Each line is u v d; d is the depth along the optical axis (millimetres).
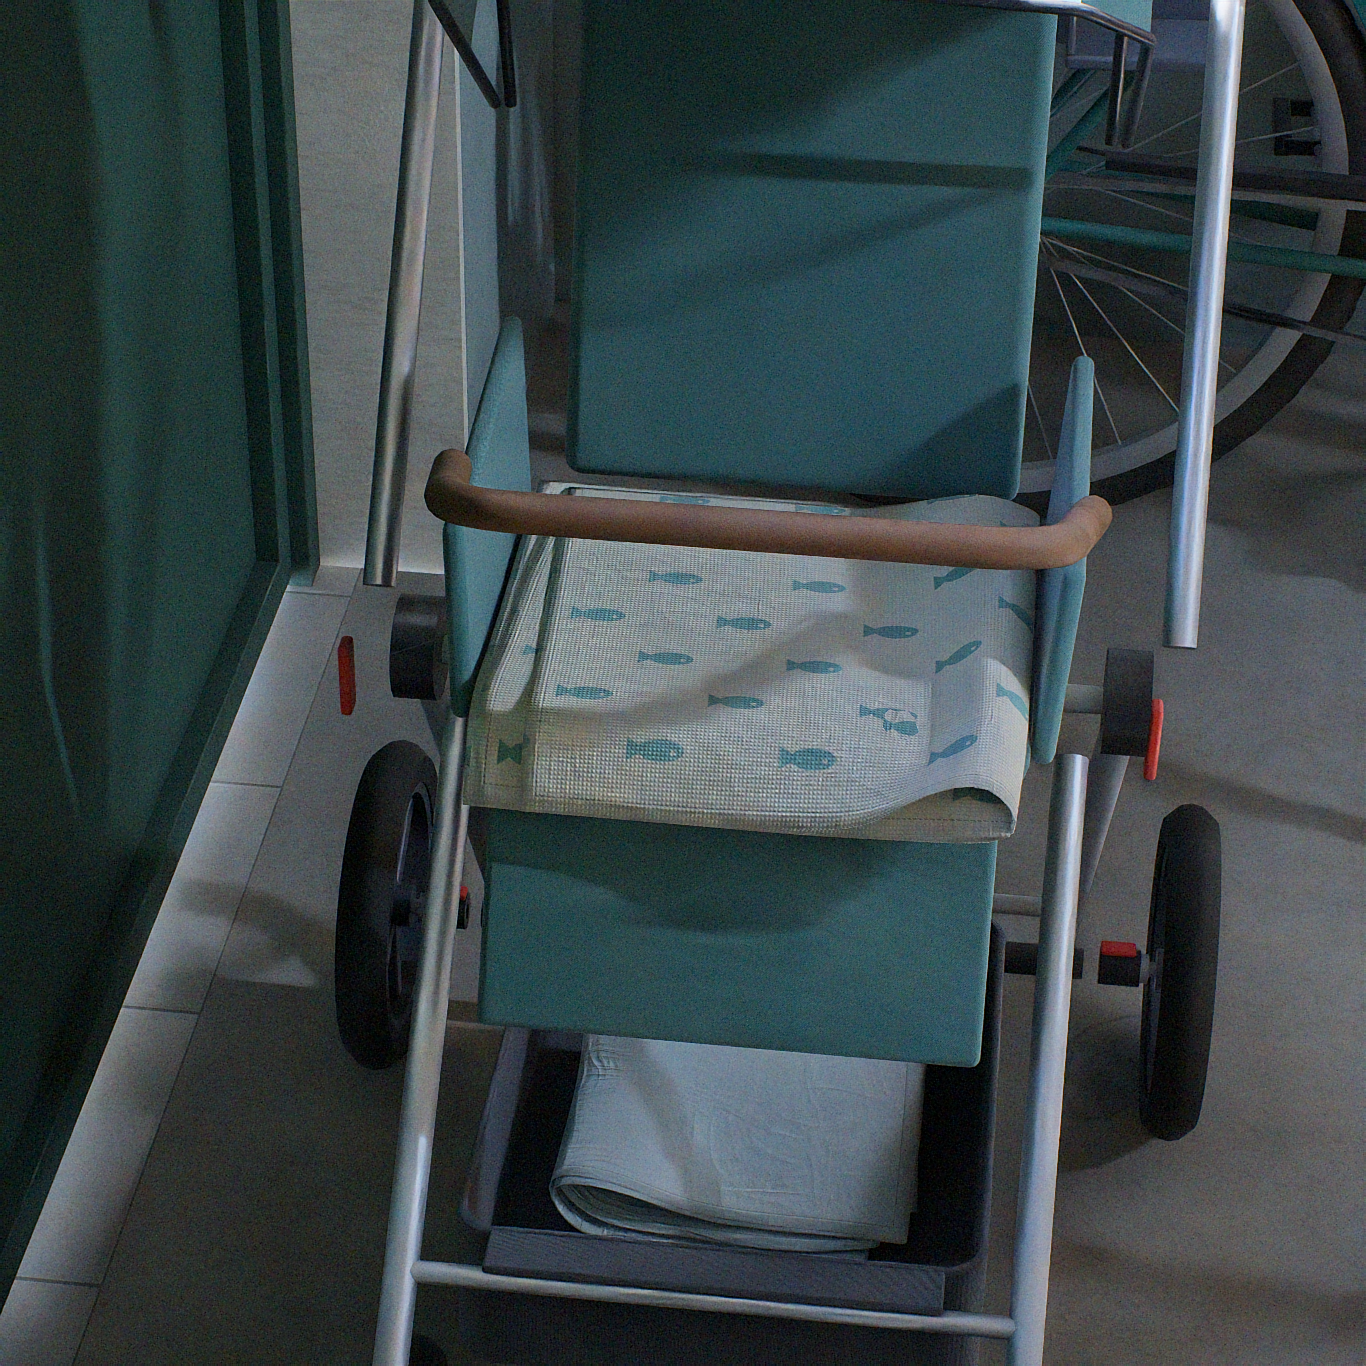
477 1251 2073
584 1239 2056
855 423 2150
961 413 2140
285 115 2849
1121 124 3397
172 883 2752
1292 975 2675
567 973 1985
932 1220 2241
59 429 2381
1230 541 3208
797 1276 2030
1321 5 2885
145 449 2627
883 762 1927
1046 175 2949
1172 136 3398
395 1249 2042
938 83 2078
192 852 2787
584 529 1833
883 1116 2247
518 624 2033
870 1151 2227
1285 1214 2450
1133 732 2081
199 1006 2625
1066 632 1940
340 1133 2507
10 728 2318
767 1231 2194
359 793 2455
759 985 1975
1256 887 2768
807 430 2155
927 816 1915
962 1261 2206
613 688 1968
